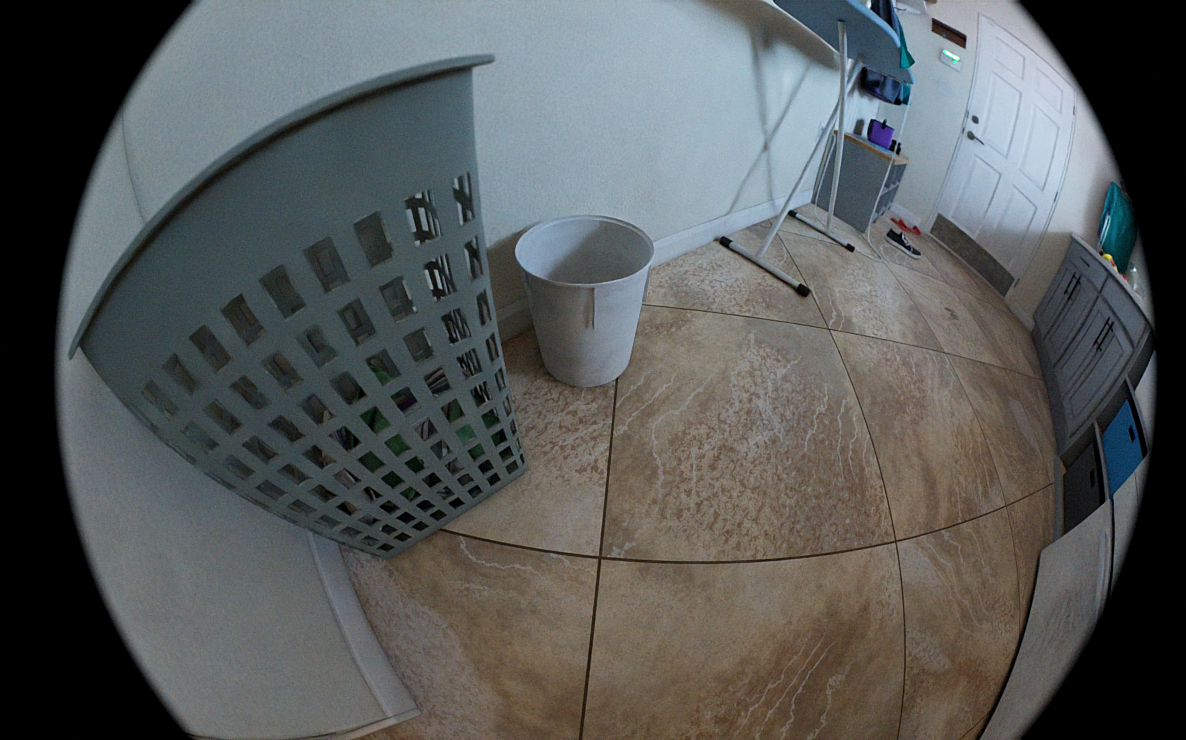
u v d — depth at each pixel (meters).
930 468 0.571
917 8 0.575
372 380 0.247
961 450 0.593
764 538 0.512
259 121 0.195
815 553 0.486
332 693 0.185
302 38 0.158
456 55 0.334
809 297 0.956
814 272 1.059
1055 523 0.321
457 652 0.378
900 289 1.073
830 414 0.678
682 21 0.482
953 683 0.214
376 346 0.232
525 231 0.651
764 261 1.023
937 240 1.620
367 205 0.161
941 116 1.069
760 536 0.515
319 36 0.175
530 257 0.621
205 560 0.133
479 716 0.311
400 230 0.189
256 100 0.170
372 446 0.290
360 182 0.148
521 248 0.575
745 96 0.757
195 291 0.093
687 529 0.528
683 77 0.603
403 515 0.510
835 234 1.305
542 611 0.437
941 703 0.194
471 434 0.499
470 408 0.365
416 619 0.401
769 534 0.516
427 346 0.573
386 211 0.173
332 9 0.155
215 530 0.174
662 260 1.008
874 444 0.624
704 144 0.802
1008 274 1.161
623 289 0.525
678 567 0.487
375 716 0.214
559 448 0.620
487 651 0.386
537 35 0.378
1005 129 0.647
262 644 0.142
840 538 0.498
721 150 0.861
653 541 0.516
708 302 0.903
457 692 0.333
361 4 0.179
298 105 0.228
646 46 0.497
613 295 0.524
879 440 0.630
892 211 1.834
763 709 0.317
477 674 0.359
